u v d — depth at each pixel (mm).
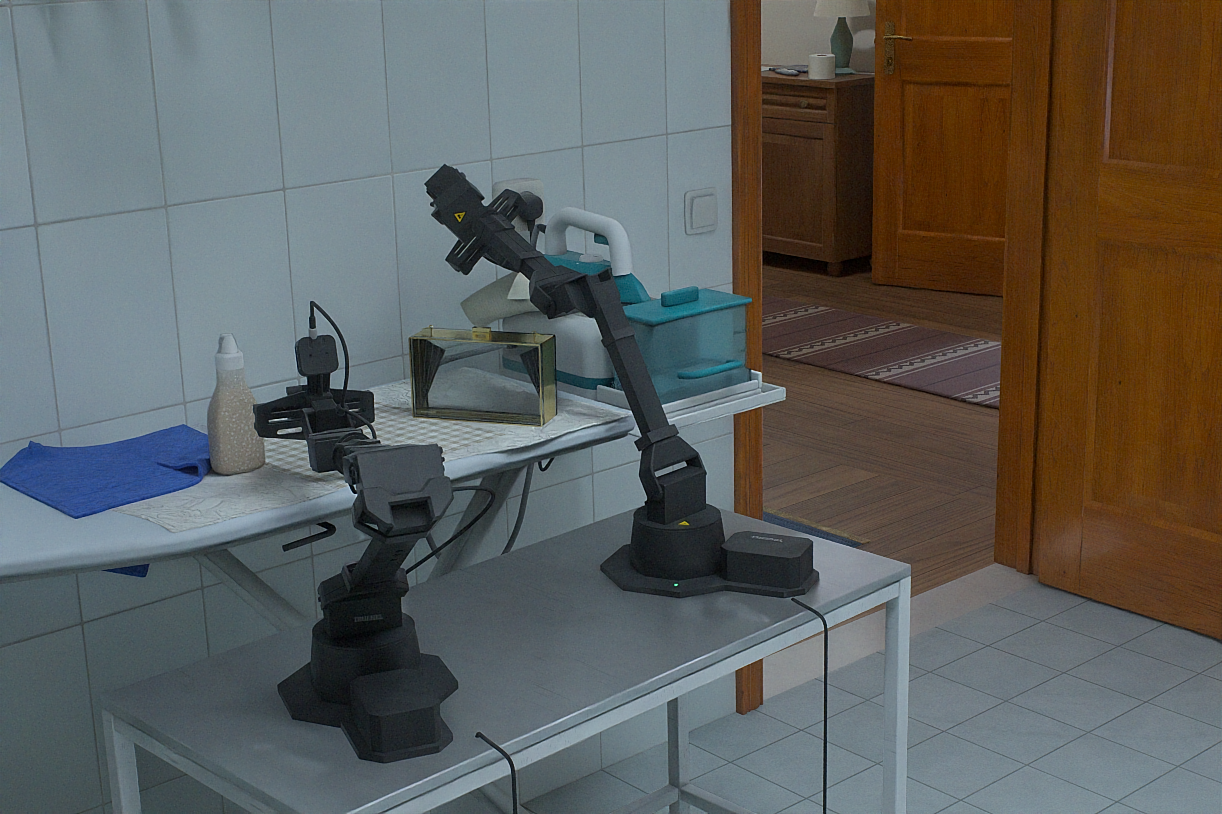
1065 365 4133
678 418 2668
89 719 2726
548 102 3075
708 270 3404
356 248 2877
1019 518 4370
